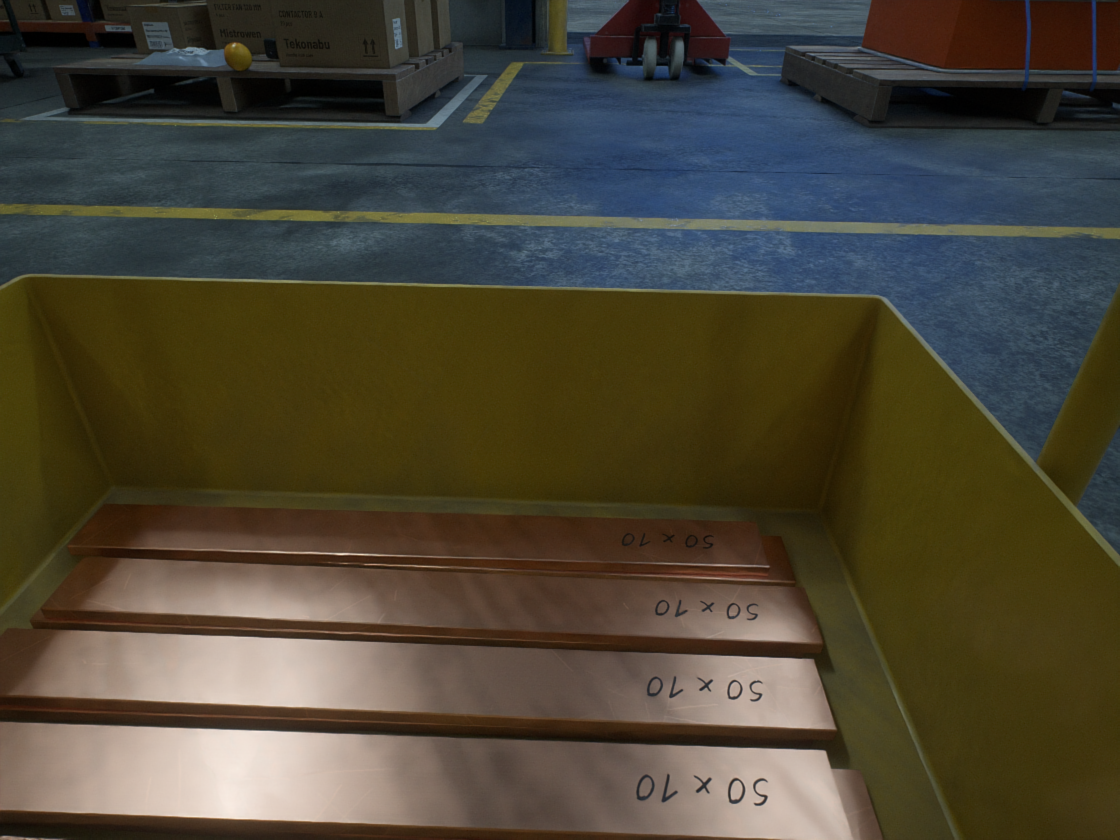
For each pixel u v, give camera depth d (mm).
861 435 517
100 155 1912
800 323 504
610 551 523
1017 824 326
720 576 517
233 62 2253
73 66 2345
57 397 544
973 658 366
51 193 1592
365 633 470
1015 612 332
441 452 578
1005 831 335
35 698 415
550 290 498
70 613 473
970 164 1925
